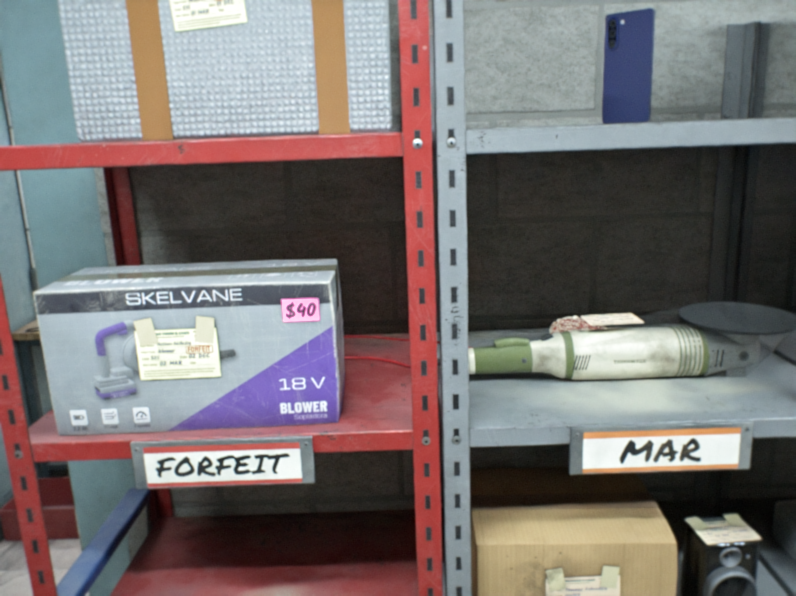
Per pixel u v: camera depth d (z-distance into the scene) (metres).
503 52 1.293
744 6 1.276
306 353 0.957
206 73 1.069
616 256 1.386
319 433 0.957
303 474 0.963
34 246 1.377
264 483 0.966
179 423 0.975
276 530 1.444
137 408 0.967
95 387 0.957
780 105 1.320
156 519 1.504
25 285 3.465
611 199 1.359
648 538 1.032
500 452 1.488
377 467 1.497
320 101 1.074
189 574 1.309
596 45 1.291
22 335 3.306
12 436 0.952
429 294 0.906
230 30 1.054
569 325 1.263
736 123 0.858
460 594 1.014
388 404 1.047
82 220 1.365
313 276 0.960
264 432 0.965
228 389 0.965
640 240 1.379
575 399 1.041
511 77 1.303
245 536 1.426
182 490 1.507
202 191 1.353
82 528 1.528
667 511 1.462
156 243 1.378
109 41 1.055
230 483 0.966
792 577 1.240
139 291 0.928
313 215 1.366
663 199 1.359
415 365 0.929
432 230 0.885
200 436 0.959
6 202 3.324
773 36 1.289
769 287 1.403
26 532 0.987
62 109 1.314
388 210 1.364
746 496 1.517
